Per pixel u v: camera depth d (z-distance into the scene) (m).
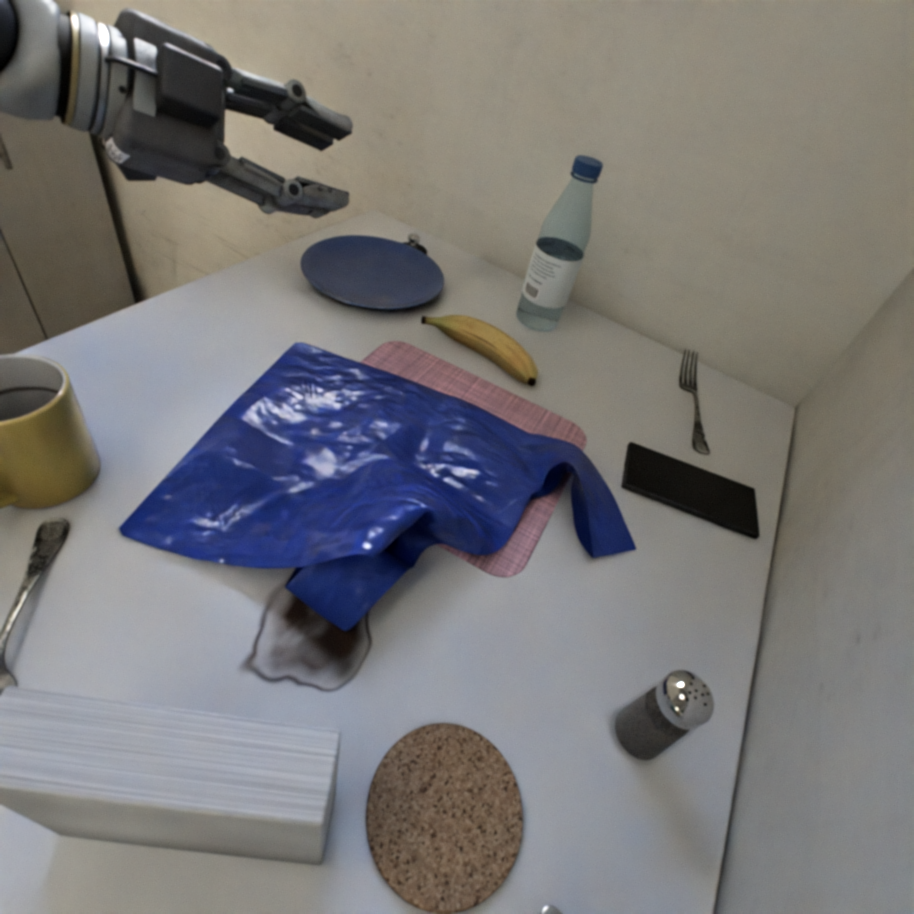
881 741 0.278
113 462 0.463
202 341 0.595
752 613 0.484
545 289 0.698
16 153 1.094
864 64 0.540
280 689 0.363
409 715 0.368
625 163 0.703
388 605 0.421
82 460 0.420
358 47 0.801
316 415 0.542
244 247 1.181
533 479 0.533
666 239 0.729
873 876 0.238
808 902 0.265
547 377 0.675
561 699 0.396
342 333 0.656
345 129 0.427
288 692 0.363
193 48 0.344
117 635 0.366
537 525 0.505
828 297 0.669
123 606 0.380
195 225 1.226
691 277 0.739
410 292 0.739
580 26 0.646
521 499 0.505
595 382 0.689
